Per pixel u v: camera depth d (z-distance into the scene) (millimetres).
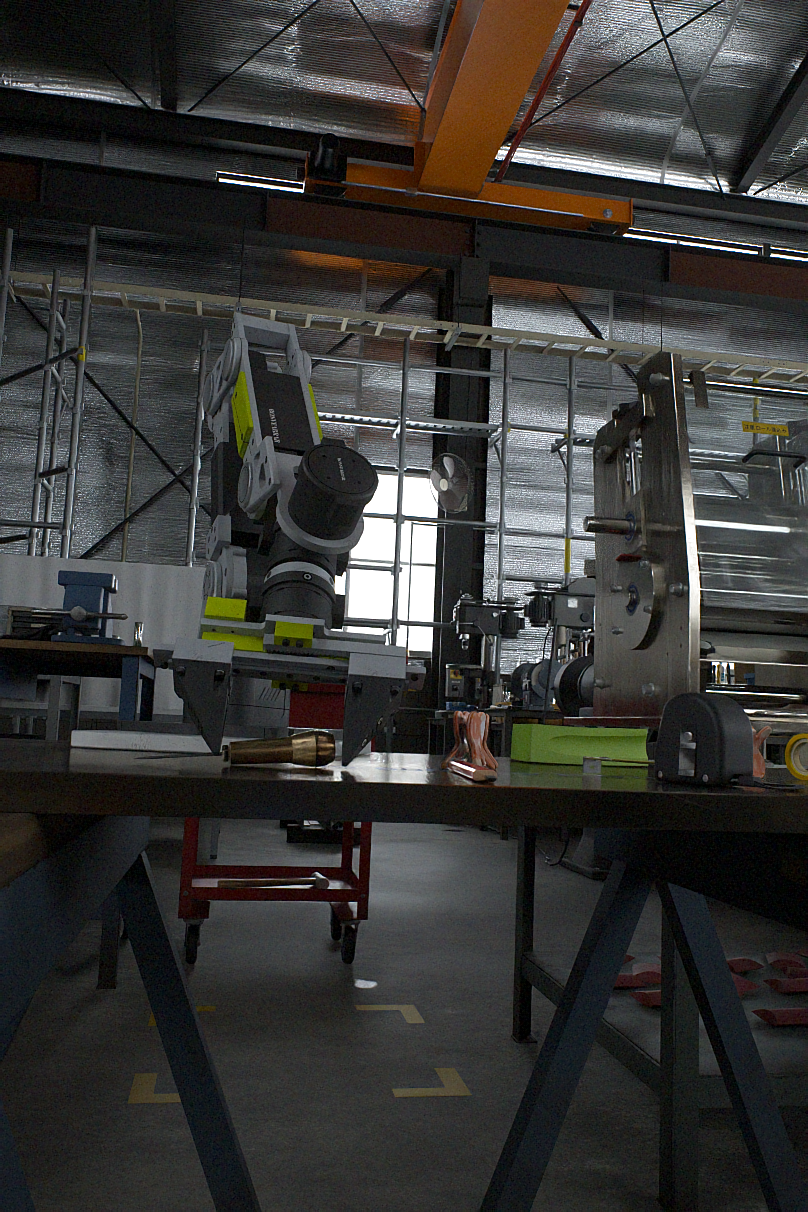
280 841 5420
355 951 2884
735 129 9390
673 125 9332
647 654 1795
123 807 529
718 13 8346
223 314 8385
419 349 9216
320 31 8453
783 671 2009
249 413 887
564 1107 1178
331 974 2609
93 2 8193
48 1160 1461
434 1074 1892
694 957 1231
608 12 8322
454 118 7611
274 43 8541
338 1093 1774
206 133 8971
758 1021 1699
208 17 8327
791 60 8766
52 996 2299
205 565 8631
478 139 7869
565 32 8491
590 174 9551
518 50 6819
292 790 546
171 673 4672
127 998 2309
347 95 8951
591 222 9031
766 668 2074
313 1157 1509
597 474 2108
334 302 9119
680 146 9508
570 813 573
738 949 3140
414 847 5411
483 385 9394
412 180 8716
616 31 8484
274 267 9054
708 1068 1446
